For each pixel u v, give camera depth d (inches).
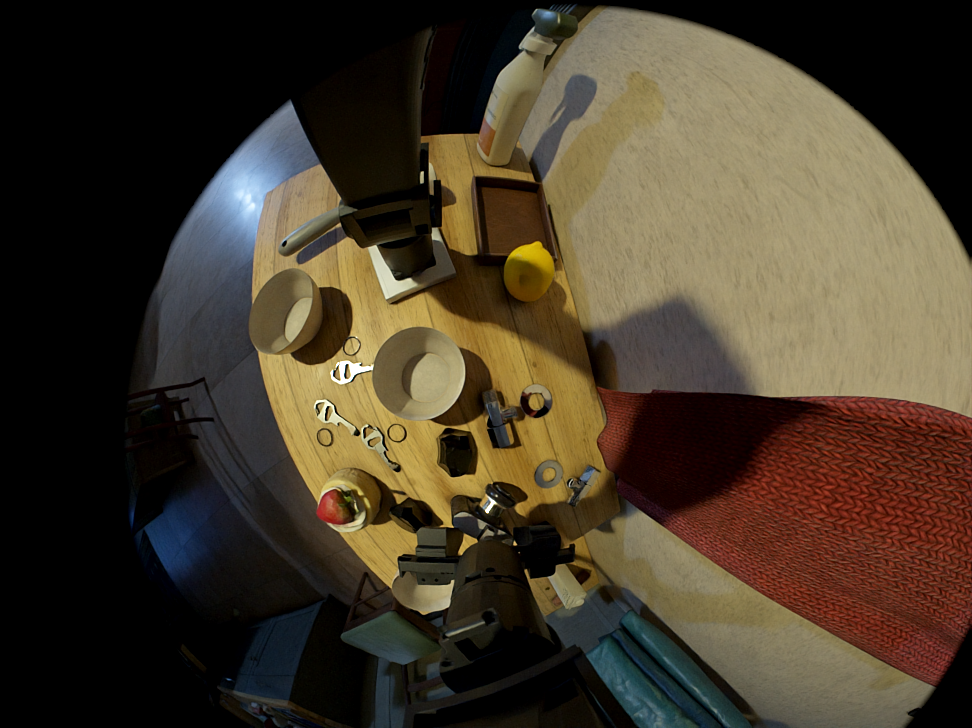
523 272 7.03
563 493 13.47
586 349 11.99
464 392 9.32
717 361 6.40
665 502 6.79
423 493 9.26
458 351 7.29
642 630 16.55
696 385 7.67
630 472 7.39
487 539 6.19
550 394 11.40
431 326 7.79
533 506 12.59
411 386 7.92
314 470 6.07
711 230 3.93
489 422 9.51
